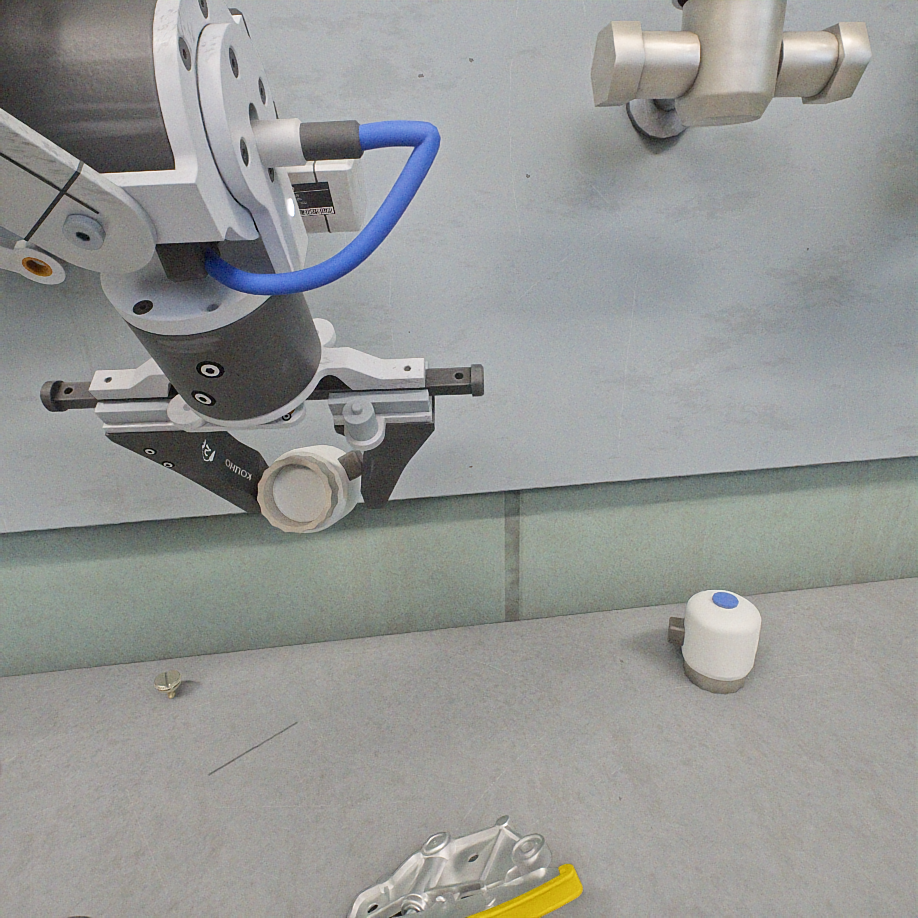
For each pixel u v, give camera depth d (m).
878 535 0.486
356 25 0.298
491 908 0.229
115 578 0.411
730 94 0.255
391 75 0.308
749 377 0.397
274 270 0.177
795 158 0.350
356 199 0.221
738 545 0.471
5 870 0.295
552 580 0.460
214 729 0.374
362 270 0.341
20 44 0.124
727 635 0.368
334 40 0.300
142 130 0.128
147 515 0.377
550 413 0.388
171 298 0.177
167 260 0.167
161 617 0.427
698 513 0.455
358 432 0.232
